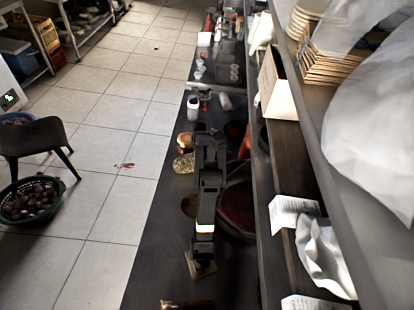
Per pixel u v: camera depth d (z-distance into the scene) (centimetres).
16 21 296.9
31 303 144.1
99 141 236.4
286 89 58.0
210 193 62.4
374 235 22.0
